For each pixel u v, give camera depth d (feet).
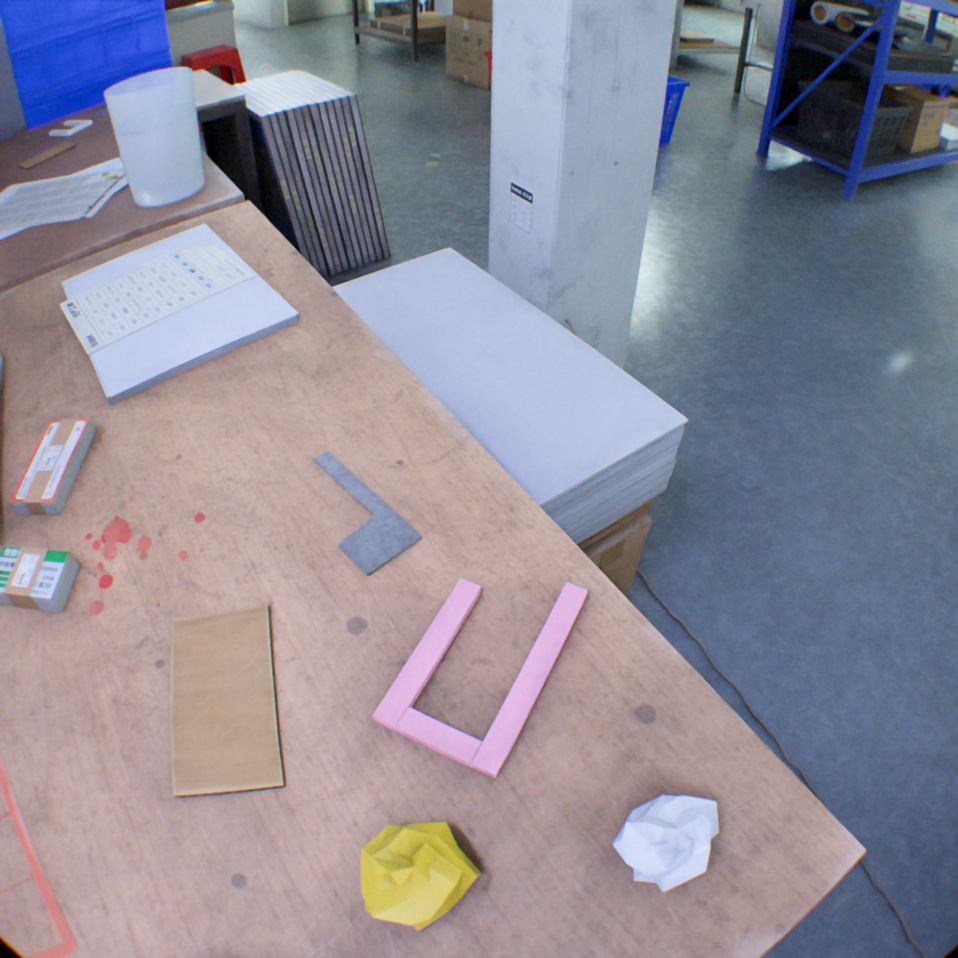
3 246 2.860
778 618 4.171
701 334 6.465
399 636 1.404
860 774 3.329
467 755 1.191
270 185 6.931
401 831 0.985
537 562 1.546
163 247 2.618
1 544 1.533
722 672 3.888
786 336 6.493
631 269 4.235
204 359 2.082
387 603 1.463
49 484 1.624
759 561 4.512
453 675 1.340
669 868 0.948
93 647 1.342
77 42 4.655
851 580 4.363
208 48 11.113
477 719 1.270
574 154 3.382
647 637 1.401
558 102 3.171
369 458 1.781
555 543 1.585
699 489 5.003
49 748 1.150
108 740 1.186
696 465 5.183
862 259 7.877
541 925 0.973
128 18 4.800
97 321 2.220
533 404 3.188
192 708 1.247
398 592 1.485
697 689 1.308
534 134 3.444
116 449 1.798
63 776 1.110
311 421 1.884
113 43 4.874
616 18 2.941
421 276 4.027
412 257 7.485
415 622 1.430
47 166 3.734
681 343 6.346
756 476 5.098
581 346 3.523
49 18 4.344
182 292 2.337
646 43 3.139
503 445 2.991
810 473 5.119
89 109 4.785
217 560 1.535
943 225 9.094
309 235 6.735
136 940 0.887
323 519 1.632
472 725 1.261
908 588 4.282
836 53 8.383
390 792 1.158
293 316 2.215
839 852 1.021
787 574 4.424
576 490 2.878
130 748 1.179
